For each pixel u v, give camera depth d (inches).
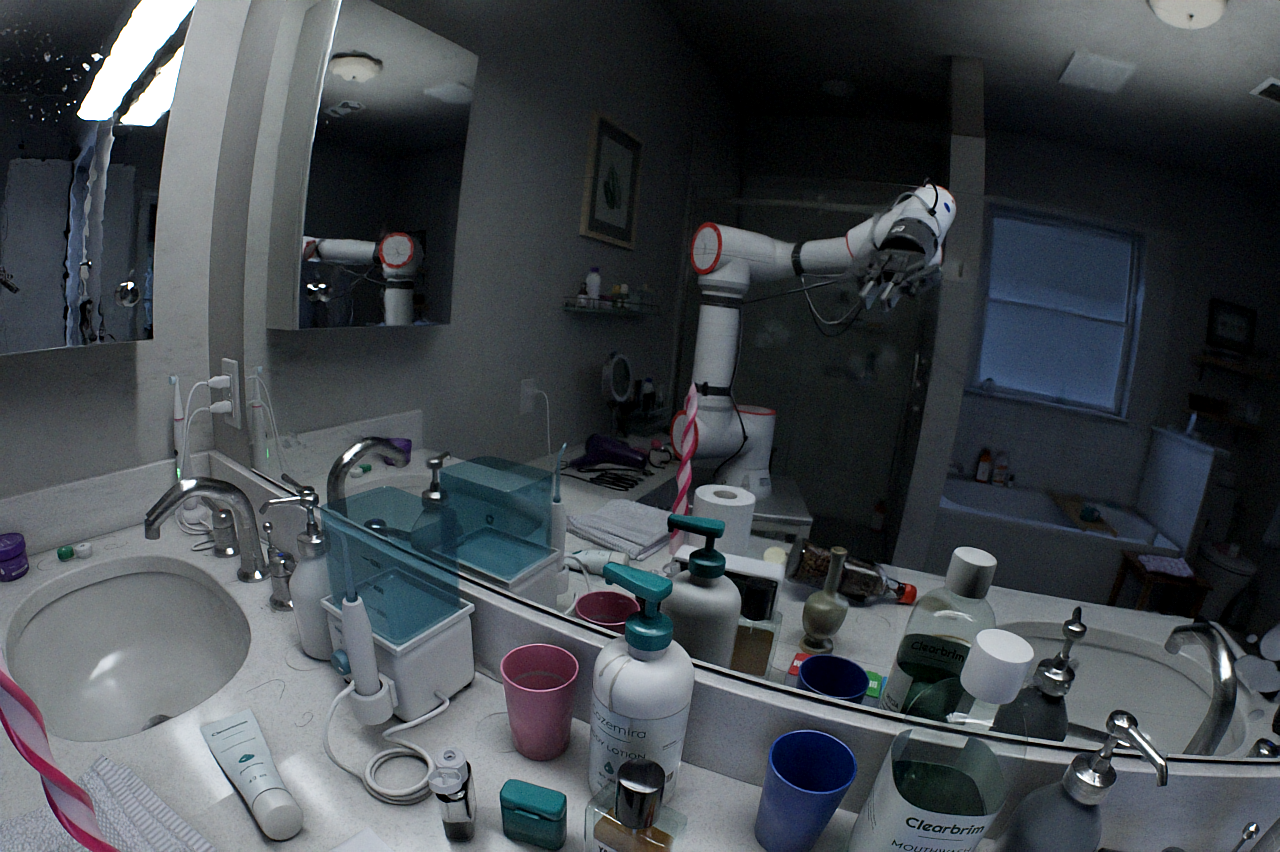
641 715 13.01
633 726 13.09
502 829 12.97
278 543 26.75
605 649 14.31
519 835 12.56
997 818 12.17
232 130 25.70
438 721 17.10
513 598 19.77
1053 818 9.17
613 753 13.52
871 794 11.95
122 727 16.80
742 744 15.59
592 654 17.47
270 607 21.50
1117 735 8.56
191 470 27.66
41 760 4.09
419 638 16.23
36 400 18.56
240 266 26.18
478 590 19.82
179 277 26.64
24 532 17.66
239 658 22.66
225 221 26.80
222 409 27.73
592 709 14.14
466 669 18.76
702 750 16.28
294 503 18.07
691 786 15.58
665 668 13.45
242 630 21.91
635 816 10.60
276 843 10.20
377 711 14.89
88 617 19.25
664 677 13.23
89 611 19.39
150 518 17.91
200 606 23.83
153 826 8.21
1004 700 9.36
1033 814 9.74
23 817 5.77
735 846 13.12
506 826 12.57
